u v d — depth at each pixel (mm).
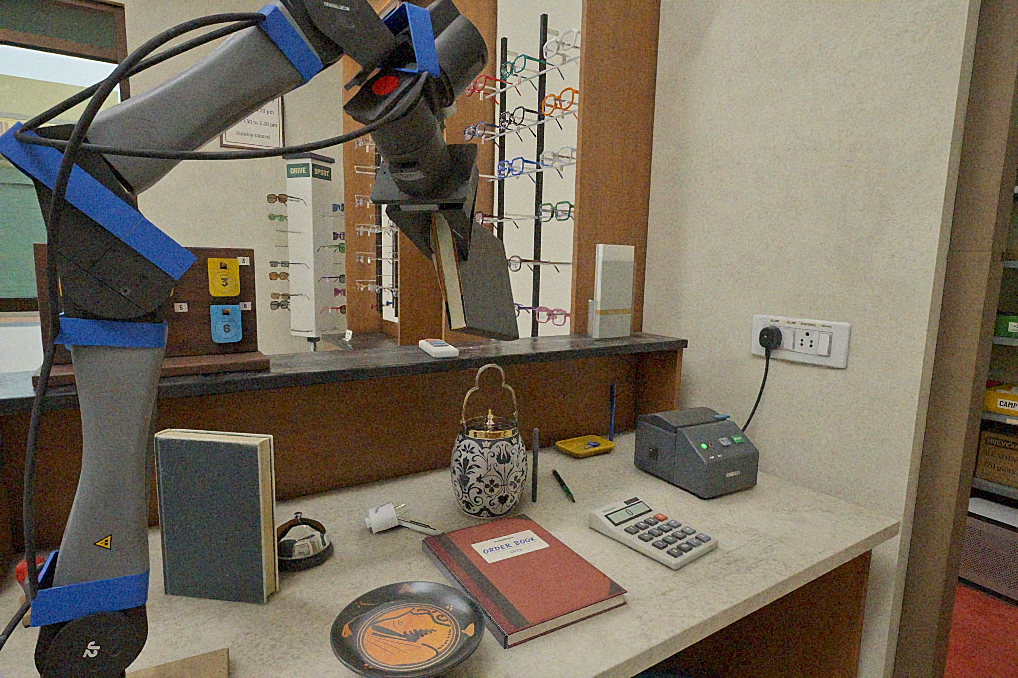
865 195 1017
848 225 1044
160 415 830
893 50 967
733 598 692
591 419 1309
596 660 578
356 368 849
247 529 645
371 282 2900
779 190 1151
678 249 1375
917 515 1012
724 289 1273
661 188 1408
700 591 705
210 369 780
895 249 982
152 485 836
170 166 392
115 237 369
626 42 1333
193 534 655
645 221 1443
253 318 865
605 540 829
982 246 912
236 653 577
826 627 1013
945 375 965
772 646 1105
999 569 2006
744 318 1235
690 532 821
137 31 2749
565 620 632
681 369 1274
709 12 1264
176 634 603
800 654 1058
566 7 1592
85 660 390
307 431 952
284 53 416
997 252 917
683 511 932
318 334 2997
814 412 1118
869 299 1021
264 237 3181
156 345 395
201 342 830
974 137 913
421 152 513
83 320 368
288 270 3274
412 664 509
